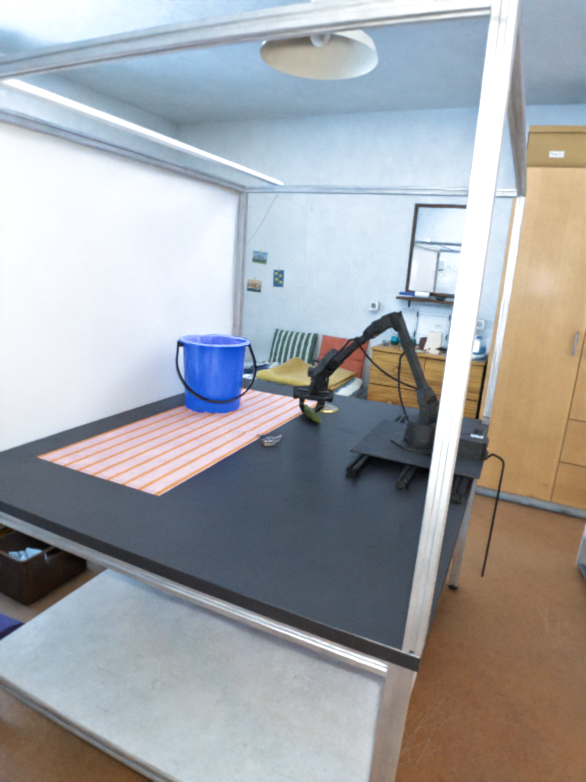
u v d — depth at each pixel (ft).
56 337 4.975
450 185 11.389
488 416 6.687
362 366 12.801
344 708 4.277
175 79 10.490
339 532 3.649
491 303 11.497
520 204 6.057
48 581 6.526
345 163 12.333
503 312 6.381
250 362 12.420
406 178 11.778
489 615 6.780
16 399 4.670
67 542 3.558
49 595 6.519
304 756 3.807
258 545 3.403
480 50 8.034
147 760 3.669
